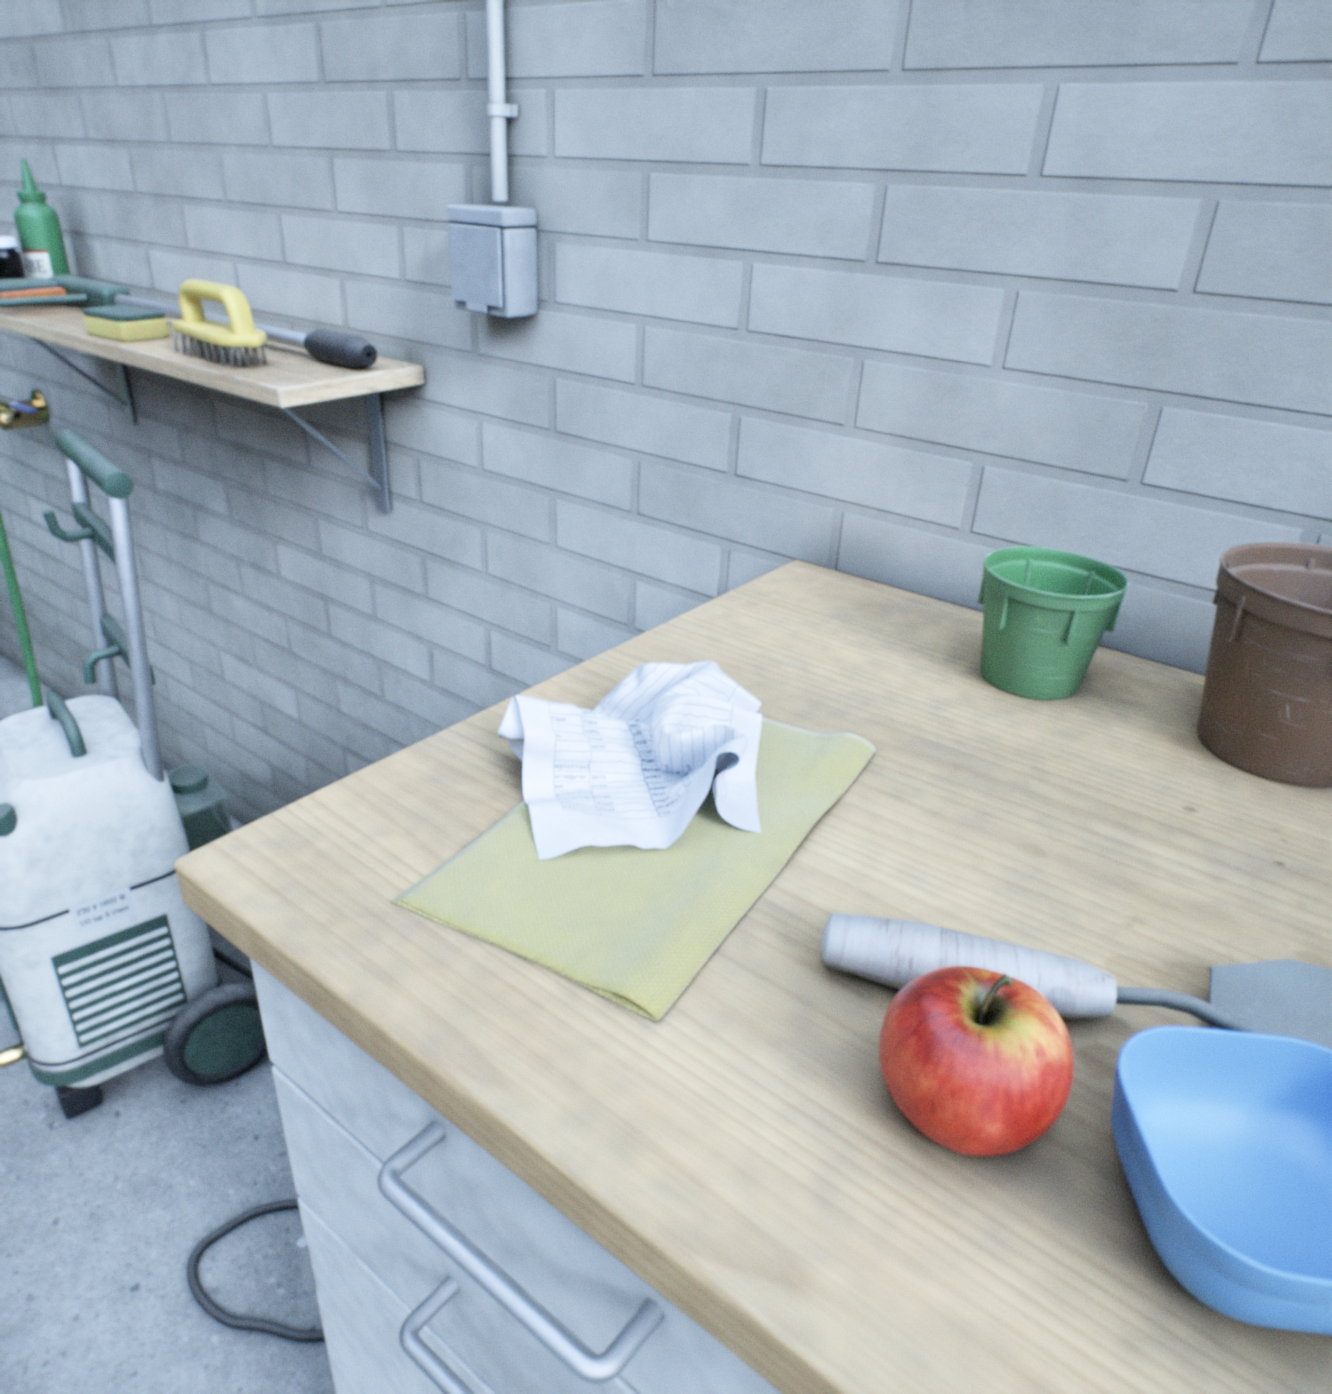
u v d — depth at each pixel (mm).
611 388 1042
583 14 913
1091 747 657
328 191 1212
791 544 969
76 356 1781
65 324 1389
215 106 1292
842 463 905
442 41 1024
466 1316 537
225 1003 1408
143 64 1358
